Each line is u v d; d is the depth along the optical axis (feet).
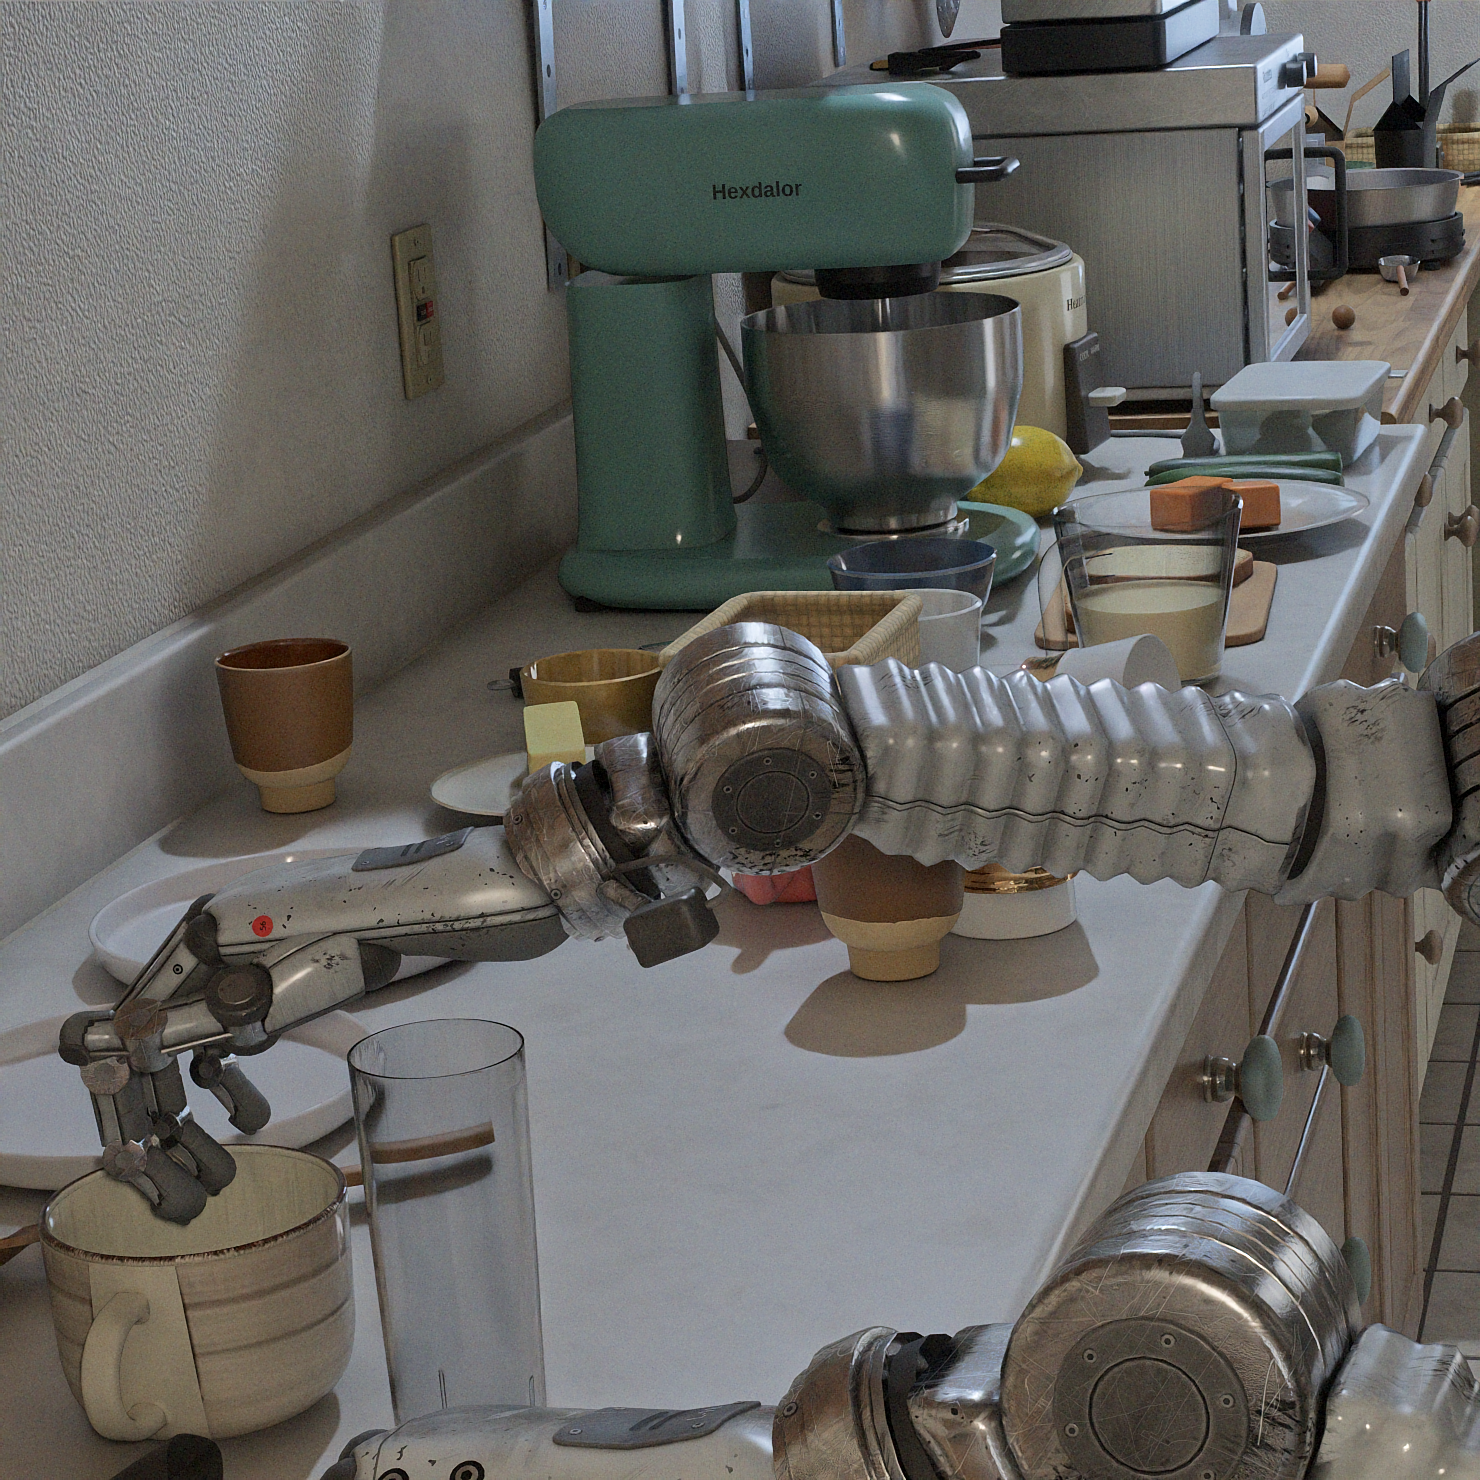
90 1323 4.112
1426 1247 12.019
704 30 10.626
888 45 12.926
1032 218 10.723
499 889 4.060
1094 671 6.478
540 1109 5.197
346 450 7.892
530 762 6.558
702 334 8.478
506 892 4.060
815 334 8.158
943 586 7.746
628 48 9.899
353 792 6.988
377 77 8.073
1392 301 12.672
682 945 3.827
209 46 7.186
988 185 10.731
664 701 4.120
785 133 8.168
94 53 6.683
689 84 10.474
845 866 5.555
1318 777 4.157
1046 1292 2.451
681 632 8.145
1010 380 8.309
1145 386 10.767
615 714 7.093
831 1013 5.517
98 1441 4.216
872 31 12.687
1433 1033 12.786
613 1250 4.667
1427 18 15.342
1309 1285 2.491
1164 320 10.699
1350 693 4.193
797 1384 2.611
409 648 8.062
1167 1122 5.871
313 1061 5.400
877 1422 2.536
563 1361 4.342
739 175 8.210
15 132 6.377
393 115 8.169
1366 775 4.140
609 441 8.464
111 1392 3.982
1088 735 4.089
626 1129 5.093
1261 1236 2.501
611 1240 4.700
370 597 7.833
